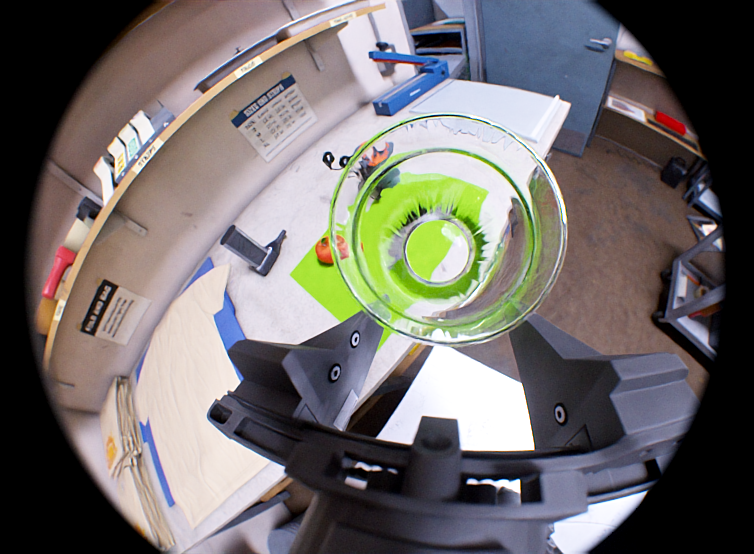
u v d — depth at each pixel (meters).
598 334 0.875
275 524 0.772
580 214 1.187
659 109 0.714
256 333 0.484
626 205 1.064
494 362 1.038
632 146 1.150
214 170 0.611
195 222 0.650
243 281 0.579
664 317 0.656
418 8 1.313
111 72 0.217
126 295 0.540
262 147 0.687
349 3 0.355
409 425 0.280
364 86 0.804
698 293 0.520
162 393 0.490
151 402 0.492
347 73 0.716
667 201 0.911
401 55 0.605
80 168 0.278
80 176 0.287
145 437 0.439
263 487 0.311
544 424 0.059
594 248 1.065
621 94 0.917
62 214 0.278
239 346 0.064
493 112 0.563
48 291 0.194
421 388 0.300
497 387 0.266
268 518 0.785
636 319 0.798
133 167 0.275
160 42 0.263
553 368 0.059
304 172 0.727
